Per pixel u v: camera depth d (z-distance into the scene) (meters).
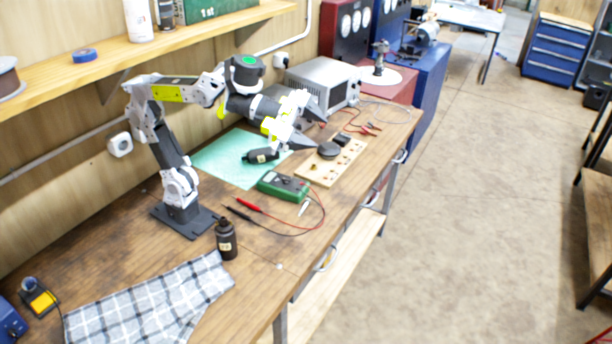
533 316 1.817
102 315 0.823
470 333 1.748
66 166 0.979
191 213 1.086
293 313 1.631
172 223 1.082
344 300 1.909
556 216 2.482
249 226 1.100
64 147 0.936
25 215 0.907
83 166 1.030
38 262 0.939
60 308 0.830
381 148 1.481
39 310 0.793
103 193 1.129
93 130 1.005
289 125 0.775
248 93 0.777
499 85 4.509
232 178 1.287
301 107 0.803
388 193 2.083
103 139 1.063
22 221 0.903
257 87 0.752
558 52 4.376
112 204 1.153
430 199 2.607
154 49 0.865
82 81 0.728
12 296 0.840
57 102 0.892
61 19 0.820
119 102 1.069
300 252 1.024
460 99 4.066
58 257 0.960
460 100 4.043
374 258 2.150
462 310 1.861
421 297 1.930
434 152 3.122
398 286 1.988
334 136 1.449
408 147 2.853
